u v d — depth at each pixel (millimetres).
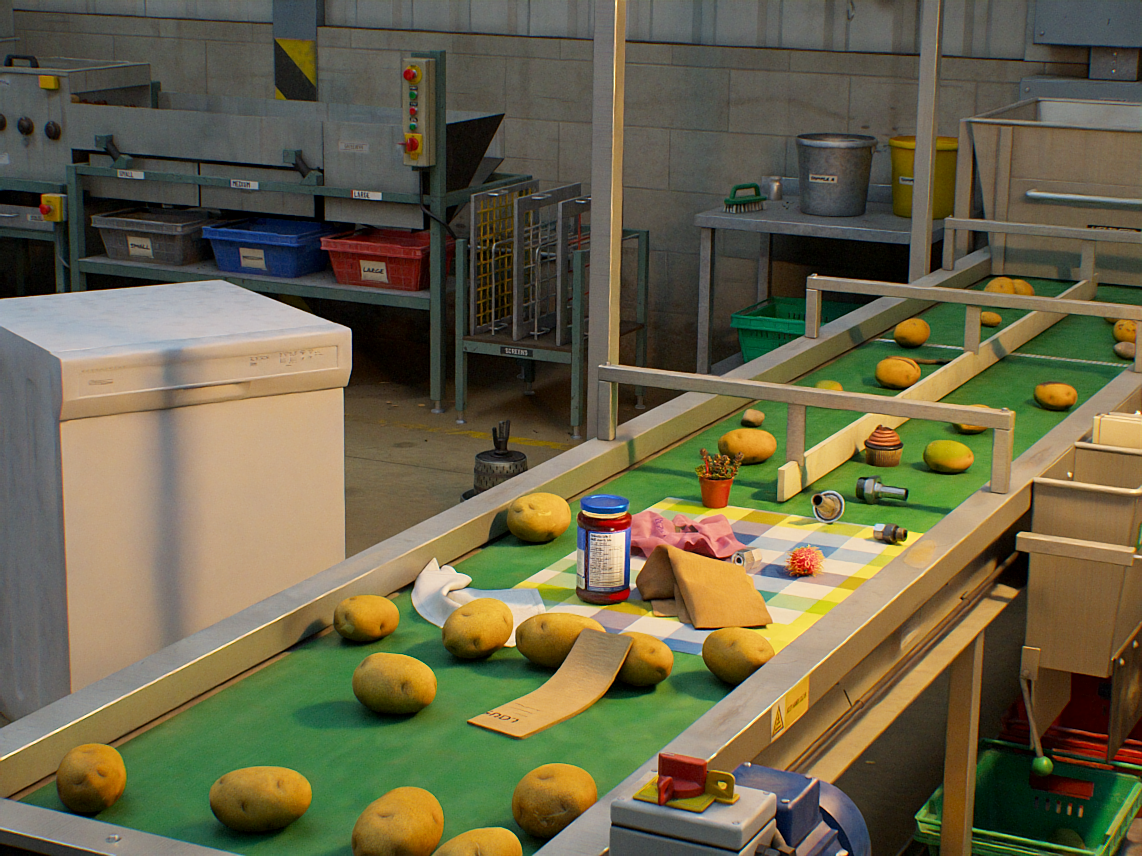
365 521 6304
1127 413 3872
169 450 4427
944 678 5125
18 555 4605
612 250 3660
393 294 7562
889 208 7582
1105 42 7139
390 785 2383
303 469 4599
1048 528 3457
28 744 2353
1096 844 3834
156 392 4354
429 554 3093
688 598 2929
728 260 8071
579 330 7167
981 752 3915
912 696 3043
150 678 2547
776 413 4075
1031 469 3515
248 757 2454
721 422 4002
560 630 2709
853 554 3224
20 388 4468
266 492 4564
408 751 2476
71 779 2270
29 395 4436
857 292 4434
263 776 2246
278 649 2770
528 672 2728
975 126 5482
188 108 8511
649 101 8079
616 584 2974
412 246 7837
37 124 8198
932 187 5218
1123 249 5376
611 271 3666
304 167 7647
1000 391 4279
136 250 8069
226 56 8848
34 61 8170
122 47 9061
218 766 2428
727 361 7711
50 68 8185
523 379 8114
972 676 3368
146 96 8544
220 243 7962
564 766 2272
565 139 8261
